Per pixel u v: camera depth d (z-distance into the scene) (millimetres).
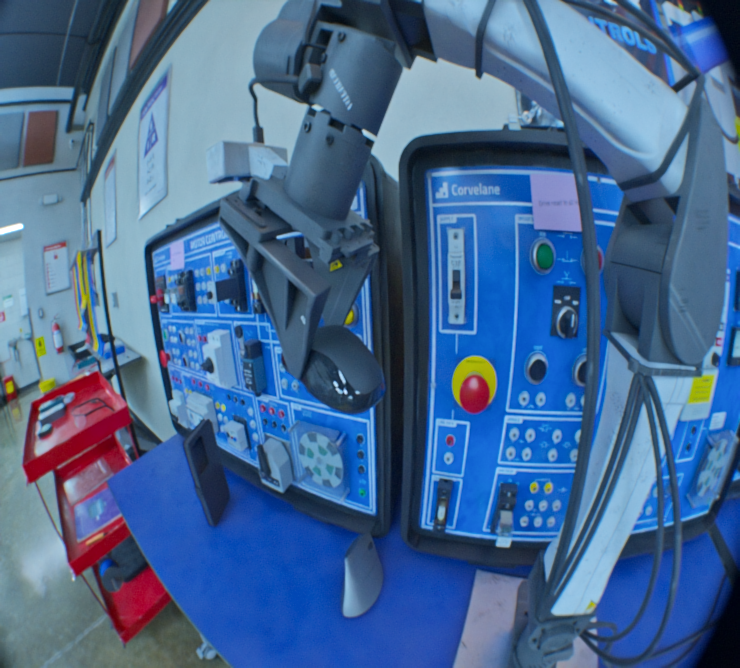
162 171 1106
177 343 620
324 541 423
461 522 345
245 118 800
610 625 99
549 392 258
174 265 559
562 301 234
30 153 1531
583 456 102
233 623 272
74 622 429
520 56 94
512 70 107
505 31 89
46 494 997
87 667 303
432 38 129
